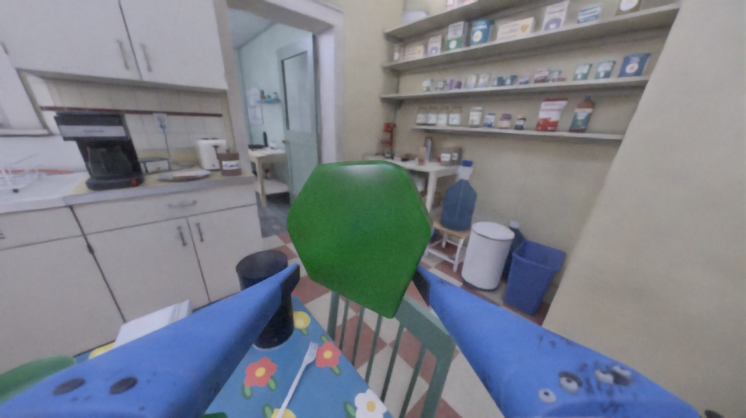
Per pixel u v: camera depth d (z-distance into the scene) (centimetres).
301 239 15.9
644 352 110.6
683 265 96.1
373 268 14.3
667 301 101.6
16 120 117.2
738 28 76.8
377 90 258.3
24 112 118.0
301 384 45.4
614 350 118.8
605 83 135.2
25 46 96.1
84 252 106.9
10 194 97.2
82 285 109.8
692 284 95.4
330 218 14.7
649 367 110.4
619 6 127.5
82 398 5.0
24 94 116.4
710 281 91.9
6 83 112.3
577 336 129.7
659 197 97.0
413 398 112.9
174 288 135.4
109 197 105.0
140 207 114.7
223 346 7.3
